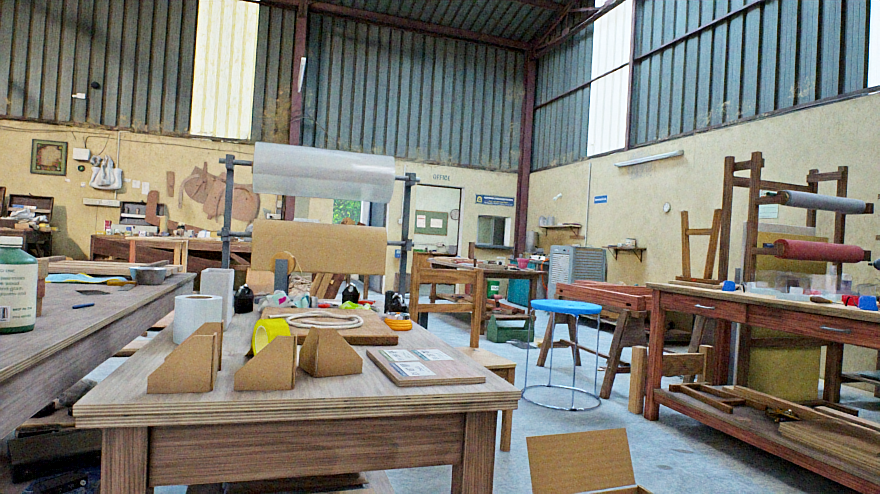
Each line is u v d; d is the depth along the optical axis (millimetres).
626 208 7044
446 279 2719
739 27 5507
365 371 979
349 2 8685
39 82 7585
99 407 705
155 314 1760
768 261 3313
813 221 3670
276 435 822
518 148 10104
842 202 3215
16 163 7437
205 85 8341
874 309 1970
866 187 4111
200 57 8281
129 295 1603
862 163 4150
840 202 3208
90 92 7826
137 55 8017
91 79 7825
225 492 1527
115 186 7750
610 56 7735
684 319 5928
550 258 7733
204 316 1115
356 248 2332
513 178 9975
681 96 6293
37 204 7390
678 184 6136
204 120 8327
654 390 3042
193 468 784
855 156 4205
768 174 4985
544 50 9301
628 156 7061
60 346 939
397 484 2076
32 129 7490
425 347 1237
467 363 1096
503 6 8832
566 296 4293
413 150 9441
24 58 7514
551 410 3159
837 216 3491
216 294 1264
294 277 8735
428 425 902
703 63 5979
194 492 1524
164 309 1904
